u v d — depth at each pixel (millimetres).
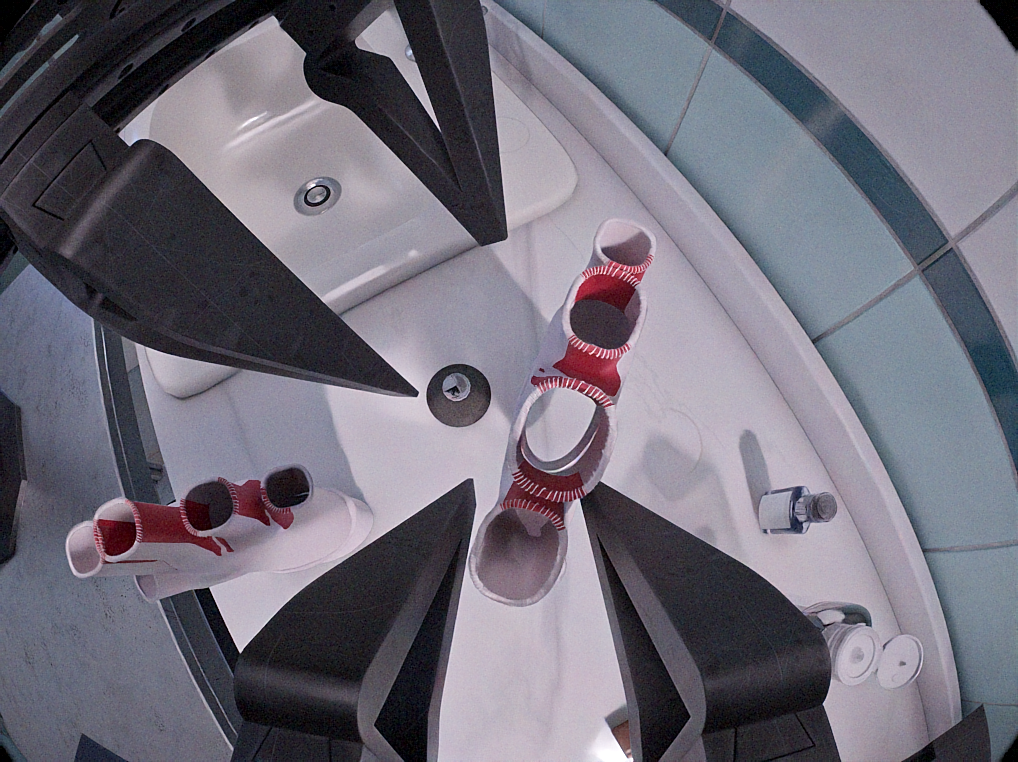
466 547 114
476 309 362
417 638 91
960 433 211
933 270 191
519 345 355
